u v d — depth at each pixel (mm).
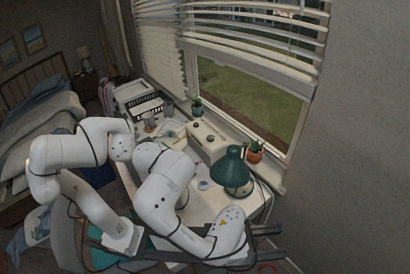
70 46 2612
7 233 1081
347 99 399
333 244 613
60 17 2163
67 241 646
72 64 2828
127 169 964
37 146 263
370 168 396
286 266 1038
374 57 285
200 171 941
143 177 435
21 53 1977
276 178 829
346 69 366
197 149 983
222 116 1120
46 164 276
